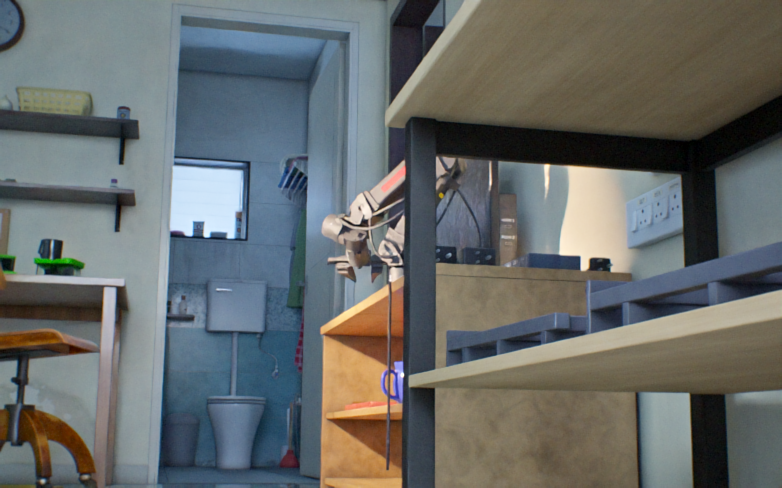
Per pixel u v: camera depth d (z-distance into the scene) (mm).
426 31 4763
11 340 3009
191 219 7331
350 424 3253
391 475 3255
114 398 4235
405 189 1694
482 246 2730
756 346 850
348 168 4721
